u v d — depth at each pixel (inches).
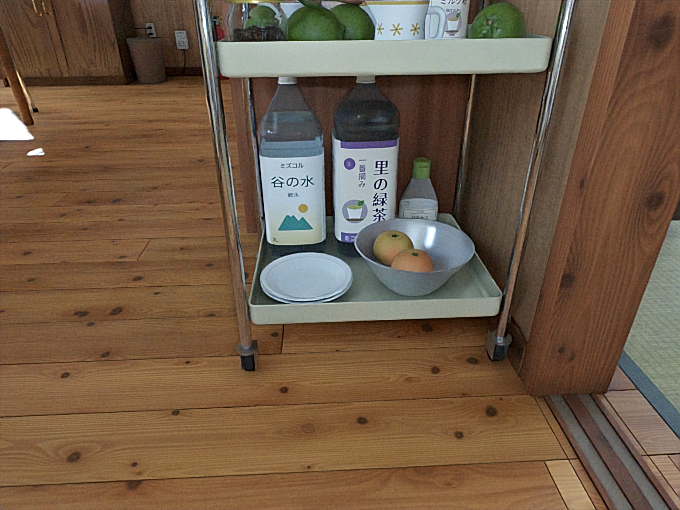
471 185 35.28
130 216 47.83
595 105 18.99
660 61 17.52
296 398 25.96
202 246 41.92
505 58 19.57
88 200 51.72
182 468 22.16
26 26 112.54
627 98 18.13
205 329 31.43
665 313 32.57
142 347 29.86
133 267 38.75
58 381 27.27
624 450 22.80
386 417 24.74
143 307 33.73
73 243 42.65
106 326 31.81
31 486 21.41
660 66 17.61
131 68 123.61
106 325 31.91
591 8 19.45
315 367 28.12
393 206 30.49
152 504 20.60
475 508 20.31
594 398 25.57
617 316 23.40
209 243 42.42
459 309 25.83
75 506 20.54
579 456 22.37
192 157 65.33
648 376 27.22
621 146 19.07
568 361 24.72
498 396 25.97
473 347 29.60
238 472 21.95
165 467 22.21
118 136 75.62
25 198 52.39
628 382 26.82
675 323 31.57
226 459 22.57
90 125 82.35
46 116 88.97
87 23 112.86
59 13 111.55
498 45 19.31
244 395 26.19
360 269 30.79
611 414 24.79
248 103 30.35
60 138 74.83
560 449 22.91
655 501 20.50
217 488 21.24
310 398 25.95
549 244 23.62
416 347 29.64
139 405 25.61
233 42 18.79
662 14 16.73
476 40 19.18
